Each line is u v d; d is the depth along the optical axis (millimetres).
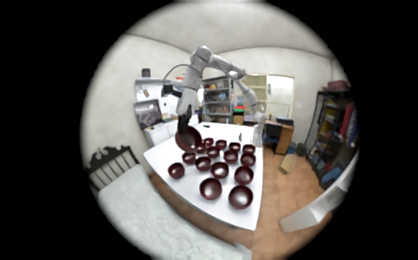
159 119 1213
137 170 760
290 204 624
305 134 1443
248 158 564
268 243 278
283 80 2301
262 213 654
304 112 1288
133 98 755
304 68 842
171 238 213
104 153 399
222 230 528
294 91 1241
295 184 882
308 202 502
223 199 317
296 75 1044
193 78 235
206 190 355
